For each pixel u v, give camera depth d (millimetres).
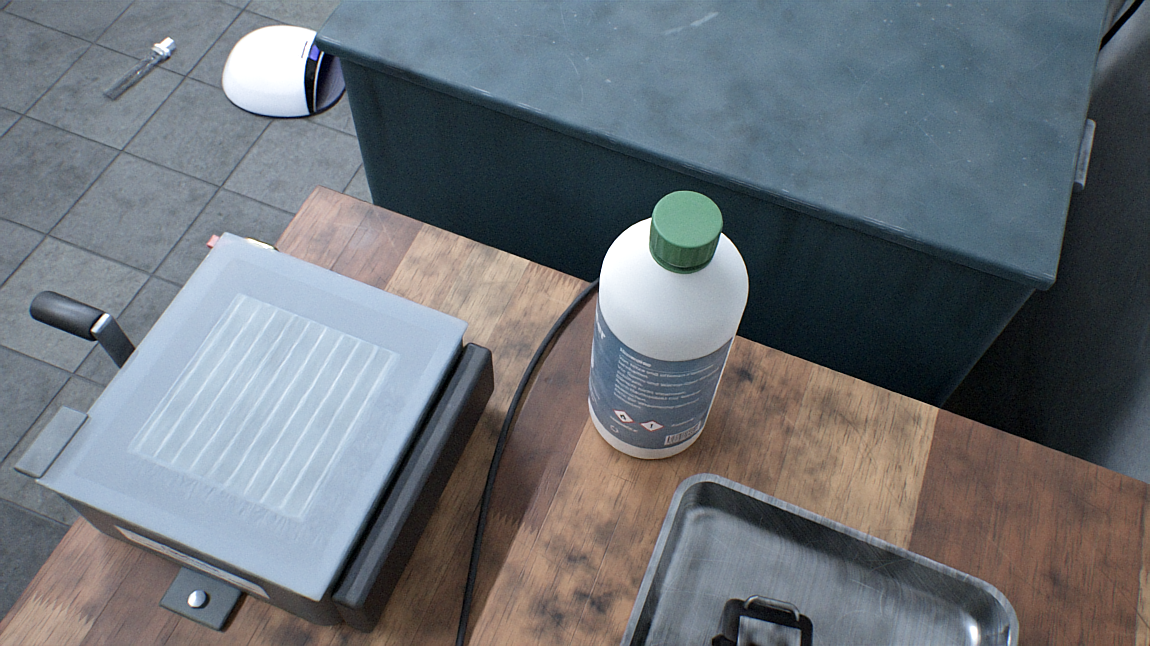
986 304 667
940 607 585
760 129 680
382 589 542
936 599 585
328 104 1869
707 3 745
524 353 667
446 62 704
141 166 1786
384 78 724
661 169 684
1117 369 919
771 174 659
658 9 740
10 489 1465
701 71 708
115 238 1703
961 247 632
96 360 1579
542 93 691
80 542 591
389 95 737
